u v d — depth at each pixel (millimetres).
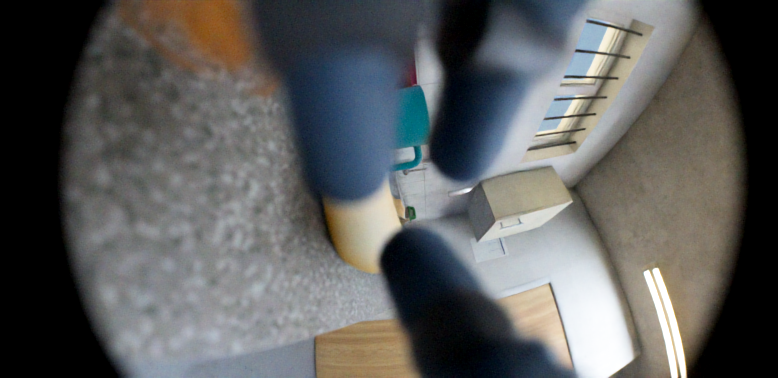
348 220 90
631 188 958
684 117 496
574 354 843
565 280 1171
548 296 1147
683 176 549
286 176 82
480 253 1427
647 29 393
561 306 1069
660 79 561
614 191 1121
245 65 58
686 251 503
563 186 1073
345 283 122
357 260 87
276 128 78
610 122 854
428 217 1604
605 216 1226
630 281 921
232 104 52
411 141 228
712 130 336
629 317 840
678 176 584
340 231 91
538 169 1175
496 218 1041
